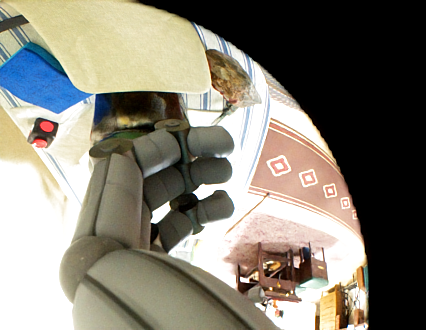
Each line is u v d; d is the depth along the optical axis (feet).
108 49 0.338
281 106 1.902
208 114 0.777
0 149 1.528
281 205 5.009
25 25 0.460
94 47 0.338
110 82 0.447
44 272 2.391
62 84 0.725
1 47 0.581
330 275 7.497
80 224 0.179
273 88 1.553
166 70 0.361
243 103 0.501
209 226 1.834
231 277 12.576
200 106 0.753
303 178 3.429
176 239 0.297
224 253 9.626
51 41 0.328
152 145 0.211
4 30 0.461
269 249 7.881
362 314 4.631
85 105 0.926
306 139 2.167
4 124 1.501
